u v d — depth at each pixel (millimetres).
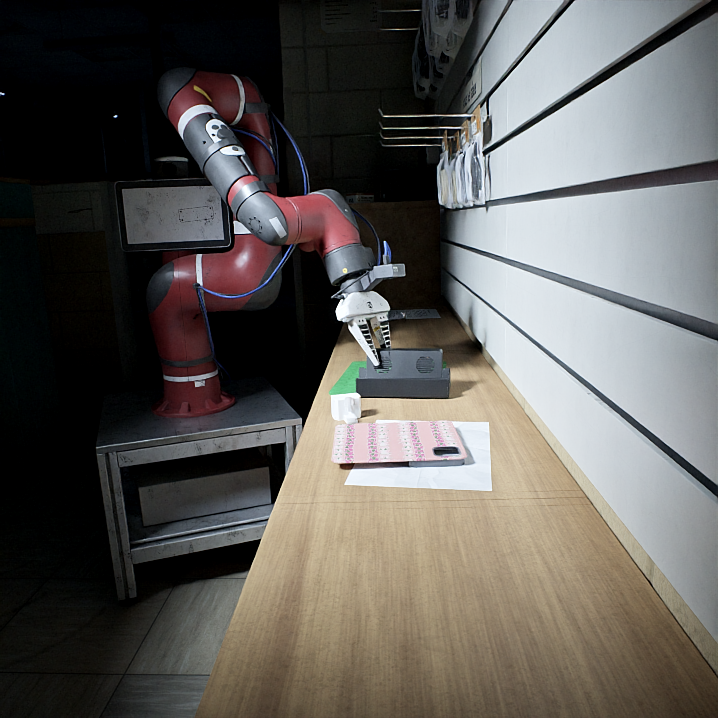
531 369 879
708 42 374
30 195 2291
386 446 846
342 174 3111
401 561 583
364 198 2334
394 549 605
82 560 1597
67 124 10755
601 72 572
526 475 764
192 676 1166
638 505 508
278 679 436
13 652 1245
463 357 1421
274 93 9846
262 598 533
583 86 651
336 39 2970
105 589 1463
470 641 468
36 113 9761
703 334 420
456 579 550
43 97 9258
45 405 2367
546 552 587
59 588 1472
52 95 9159
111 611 1376
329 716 400
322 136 3078
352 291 1145
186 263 1383
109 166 12229
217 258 1400
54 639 1284
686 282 415
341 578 559
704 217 388
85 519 1826
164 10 5817
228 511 1516
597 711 394
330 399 1127
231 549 1629
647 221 475
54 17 5830
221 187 1123
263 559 596
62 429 2487
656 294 463
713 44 368
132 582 1381
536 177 815
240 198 1091
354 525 656
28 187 2279
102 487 1318
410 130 3052
